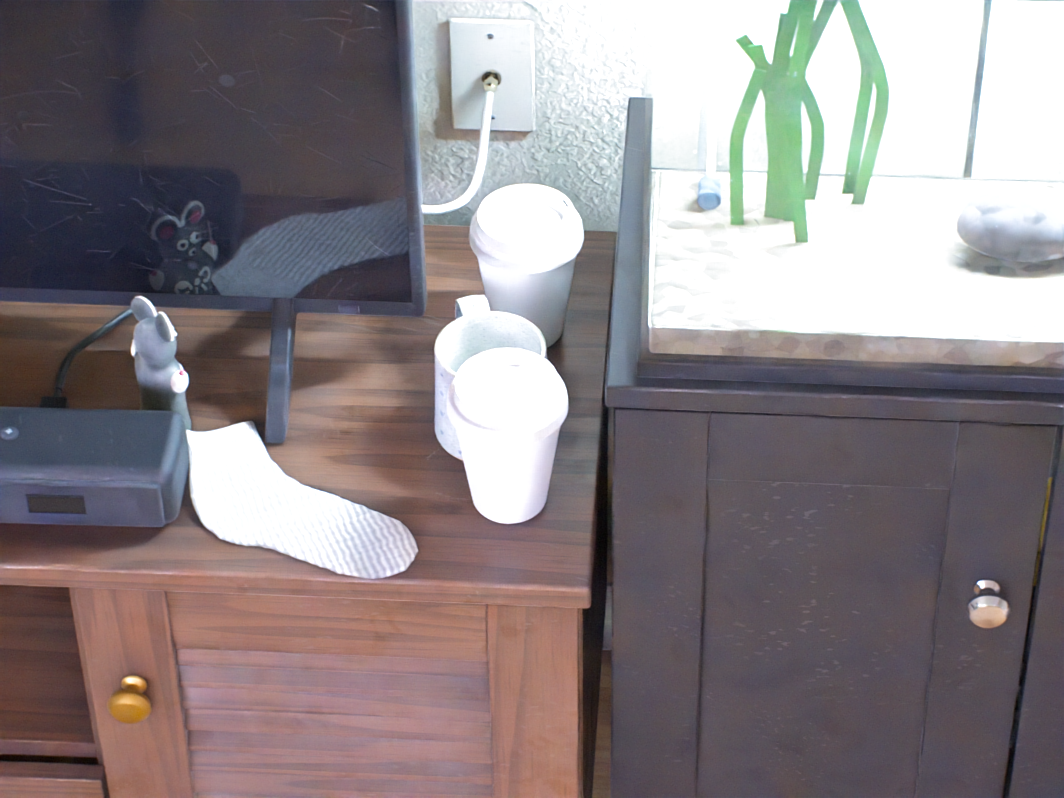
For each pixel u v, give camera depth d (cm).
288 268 235.9
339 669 235.3
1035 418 217.6
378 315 238.9
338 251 234.4
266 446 237.2
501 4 244.9
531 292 238.8
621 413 220.6
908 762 246.6
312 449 236.9
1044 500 223.8
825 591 233.3
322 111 224.9
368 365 244.1
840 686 240.8
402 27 219.2
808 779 249.0
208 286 237.8
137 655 235.2
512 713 237.0
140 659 235.5
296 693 238.5
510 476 225.3
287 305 238.1
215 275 237.0
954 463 222.0
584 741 245.4
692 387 218.2
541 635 230.5
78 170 230.5
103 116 226.7
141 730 241.5
